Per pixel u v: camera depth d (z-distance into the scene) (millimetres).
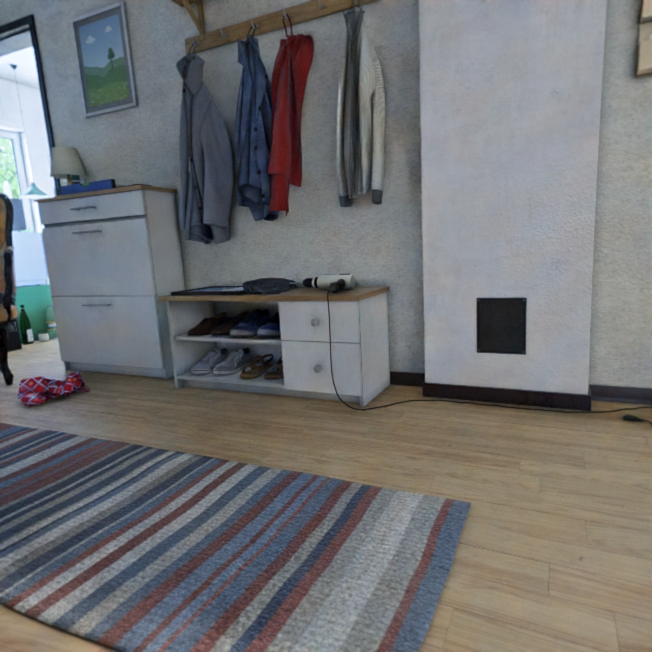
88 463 1562
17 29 2930
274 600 905
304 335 2009
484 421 1745
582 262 1731
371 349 2034
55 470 1527
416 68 1995
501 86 1748
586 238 1714
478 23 1747
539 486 1275
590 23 1609
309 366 2025
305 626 838
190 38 2413
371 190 2026
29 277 4093
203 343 2562
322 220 2291
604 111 1748
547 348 1829
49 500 1338
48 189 7147
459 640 802
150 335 2567
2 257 2657
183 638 827
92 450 1659
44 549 1111
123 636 840
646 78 1683
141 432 1825
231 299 2125
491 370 1932
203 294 2235
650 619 831
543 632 811
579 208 1707
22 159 6940
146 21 2528
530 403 1879
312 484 1329
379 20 2026
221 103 2419
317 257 2336
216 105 2336
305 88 2133
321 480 1349
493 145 1791
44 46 2864
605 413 1766
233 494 1305
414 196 2085
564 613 849
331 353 1969
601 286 1842
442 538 1059
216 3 2337
